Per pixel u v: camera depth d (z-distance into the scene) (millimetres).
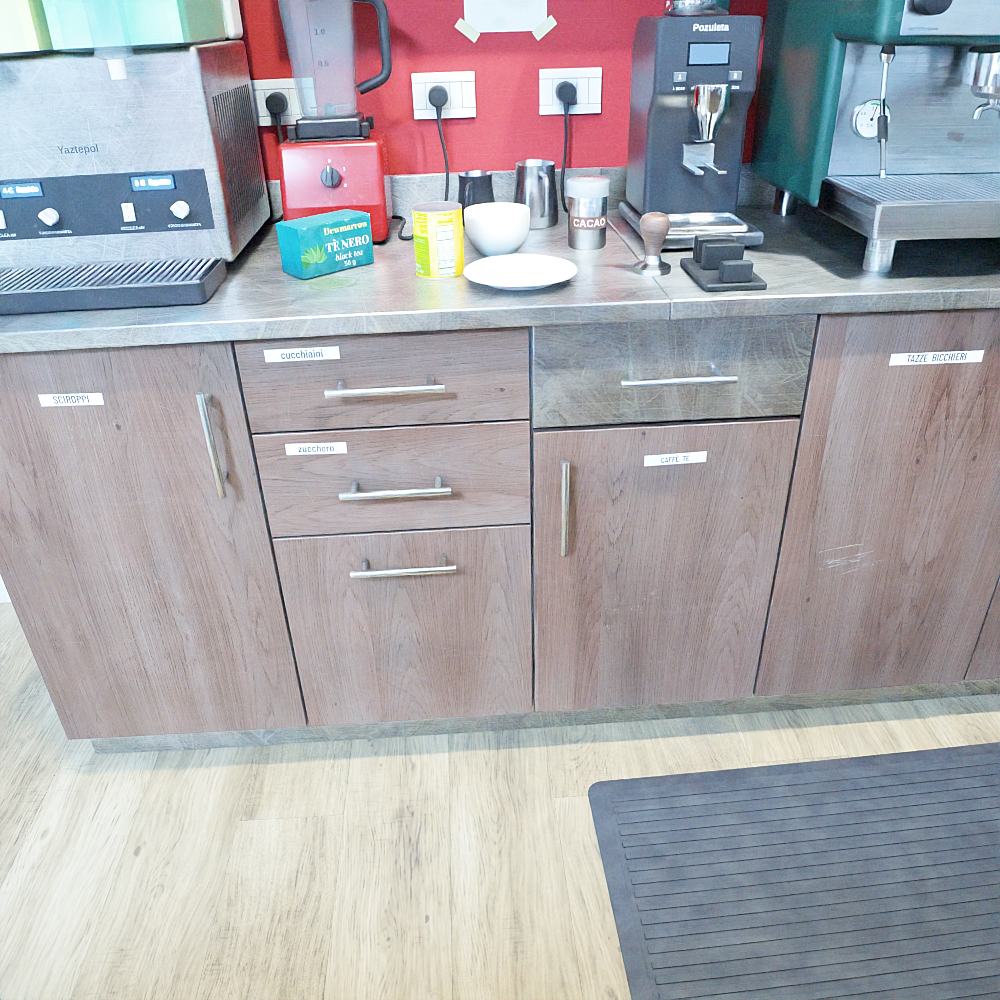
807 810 1479
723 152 1402
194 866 1419
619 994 1216
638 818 1474
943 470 1347
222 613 1400
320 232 1276
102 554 1326
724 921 1303
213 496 1286
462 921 1323
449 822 1489
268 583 1375
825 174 1329
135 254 1295
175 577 1357
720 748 1620
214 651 1440
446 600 1415
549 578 1406
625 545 1381
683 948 1265
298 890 1377
